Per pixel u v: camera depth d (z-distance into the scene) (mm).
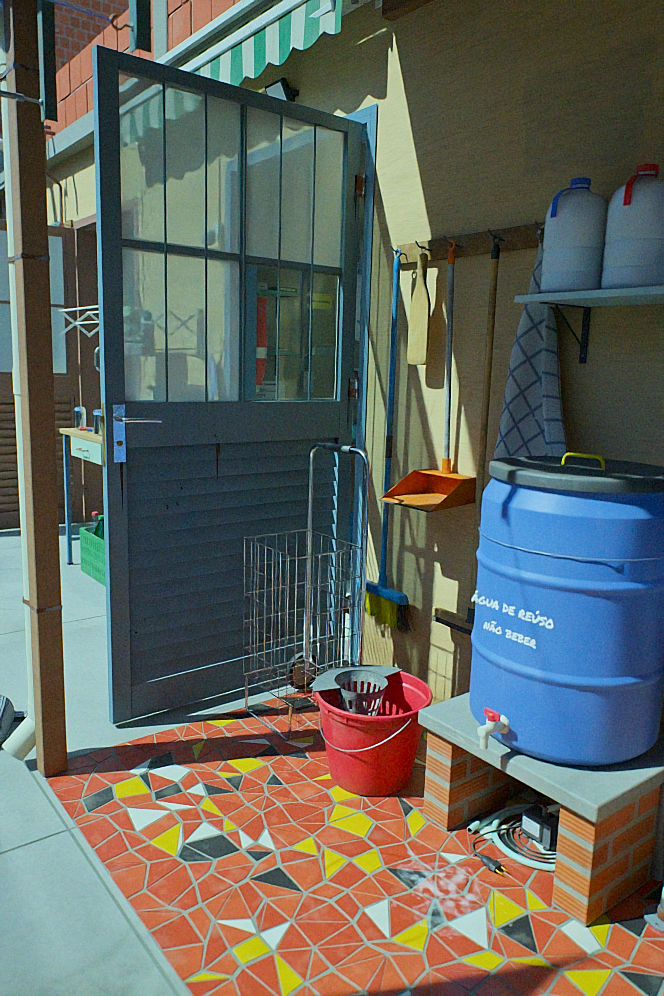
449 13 2368
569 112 2062
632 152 1928
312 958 1534
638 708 1686
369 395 2833
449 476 2450
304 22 2700
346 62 2780
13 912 1636
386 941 1587
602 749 1678
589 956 1563
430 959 1540
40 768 2177
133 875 1764
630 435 1998
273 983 1469
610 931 1635
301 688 2787
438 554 2612
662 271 1745
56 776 2174
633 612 1630
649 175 1758
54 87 1774
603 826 1617
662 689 1758
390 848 1892
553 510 1620
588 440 2101
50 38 1752
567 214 1872
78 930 1591
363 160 4529
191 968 1500
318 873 1790
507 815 2027
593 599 1618
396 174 2617
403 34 2536
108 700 2664
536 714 1699
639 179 1753
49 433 2016
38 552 2048
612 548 1596
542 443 2179
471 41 2307
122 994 1435
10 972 1477
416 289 2488
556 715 1679
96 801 2054
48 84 1765
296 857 1846
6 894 1691
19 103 1847
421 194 2529
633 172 1930
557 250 1899
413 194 2559
